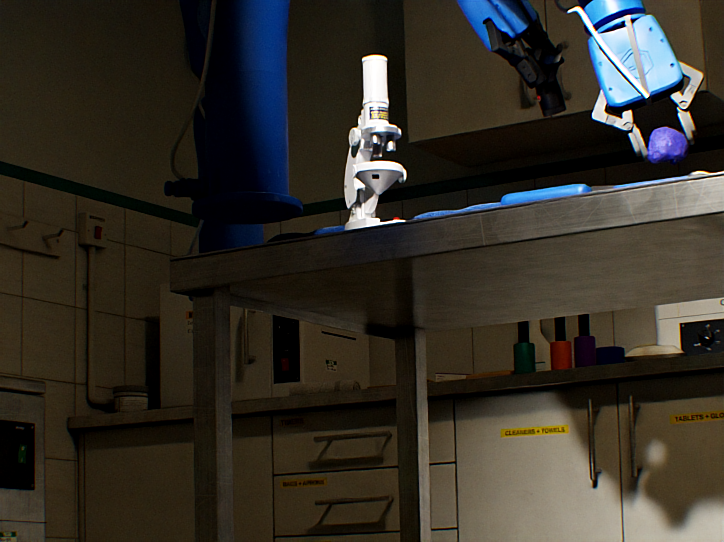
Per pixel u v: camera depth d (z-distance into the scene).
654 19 2.101
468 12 2.274
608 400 3.570
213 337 2.164
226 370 2.176
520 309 2.459
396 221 2.076
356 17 4.792
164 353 4.497
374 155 2.106
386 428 3.855
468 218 1.950
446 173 4.560
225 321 2.187
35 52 4.393
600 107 2.114
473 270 2.154
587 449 3.580
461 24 4.230
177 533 4.133
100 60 4.617
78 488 4.330
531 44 2.346
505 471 3.677
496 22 2.261
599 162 4.309
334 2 4.841
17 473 3.337
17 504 3.334
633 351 3.587
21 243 4.237
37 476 3.393
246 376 4.342
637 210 1.837
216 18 1.939
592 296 2.365
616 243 2.006
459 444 3.748
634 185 1.844
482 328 4.426
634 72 2.088
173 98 4.879
